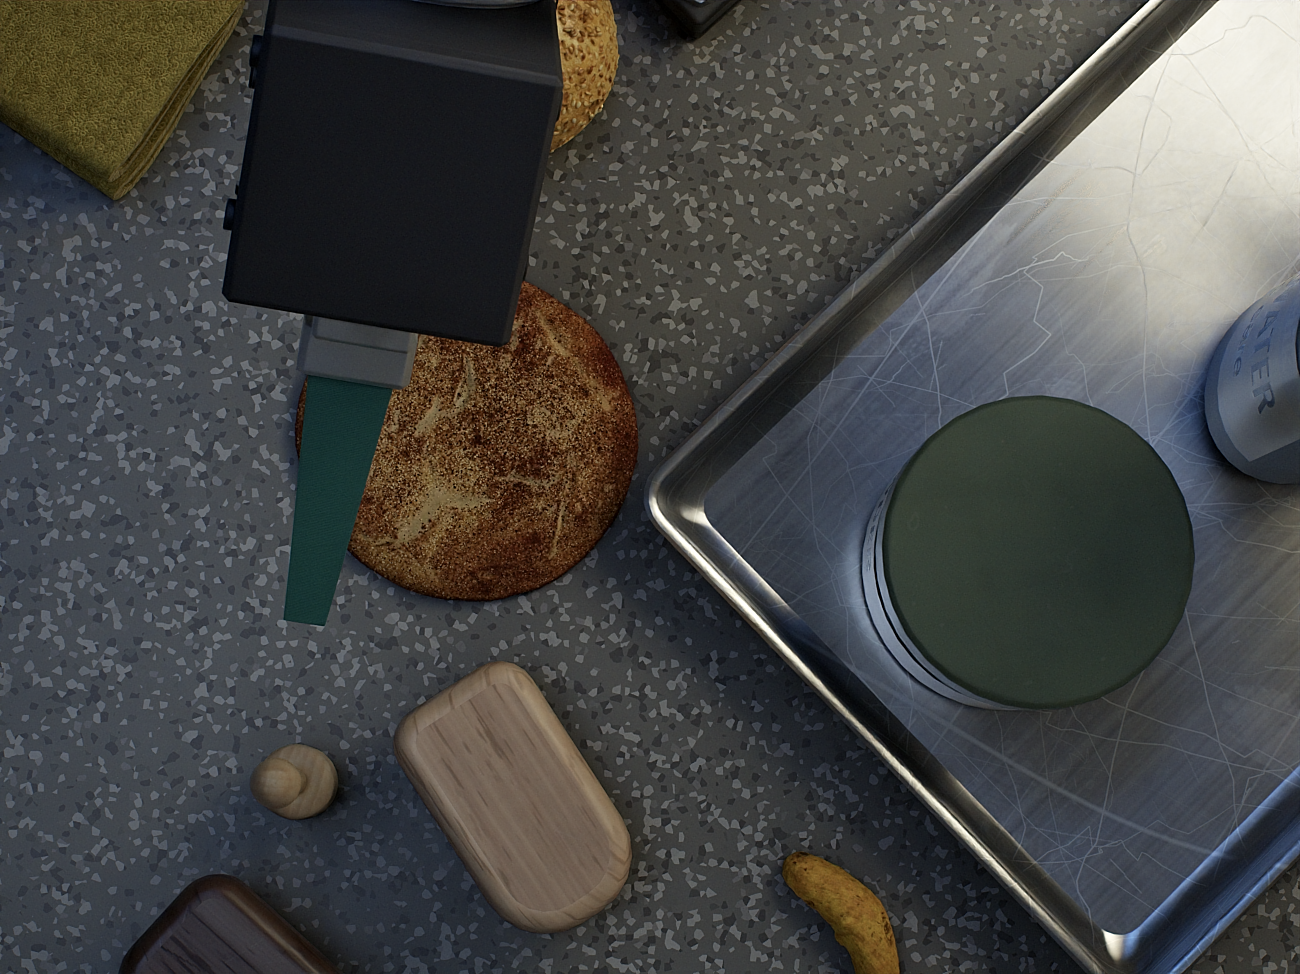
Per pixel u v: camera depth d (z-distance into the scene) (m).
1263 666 0.825
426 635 0.815
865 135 0.839
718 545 0.818
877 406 0.826
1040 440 0.771
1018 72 0.844
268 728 0.809
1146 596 0.768
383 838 0.808
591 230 0.831
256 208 0.529
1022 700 0.763
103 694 0.808
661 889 0.811
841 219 0.836
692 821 0.814
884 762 0.794
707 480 0.820
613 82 0.823
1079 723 0.820
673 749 0.816
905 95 0.841
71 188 0.823
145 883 0.802
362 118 0.522
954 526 0.767
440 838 0.809
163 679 0.809
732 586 0.797
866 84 0.841
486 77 0.520
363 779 0.809
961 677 0.762
